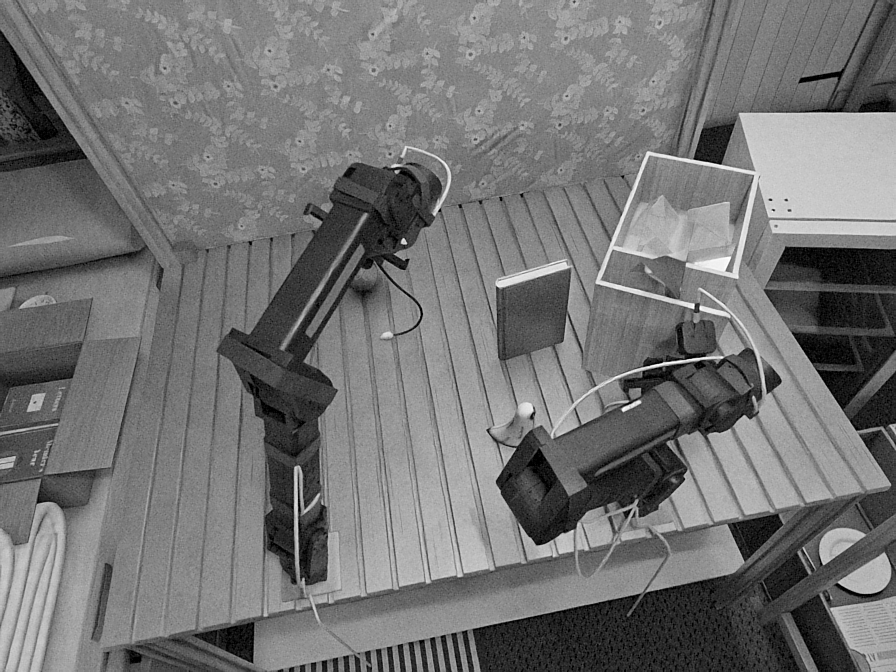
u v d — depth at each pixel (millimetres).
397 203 698
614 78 1224
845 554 1181
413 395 1102
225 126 1158
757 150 1454
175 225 1318
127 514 1003
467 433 1048
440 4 1051
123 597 922
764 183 1382
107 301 1670
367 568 921
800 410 1026
